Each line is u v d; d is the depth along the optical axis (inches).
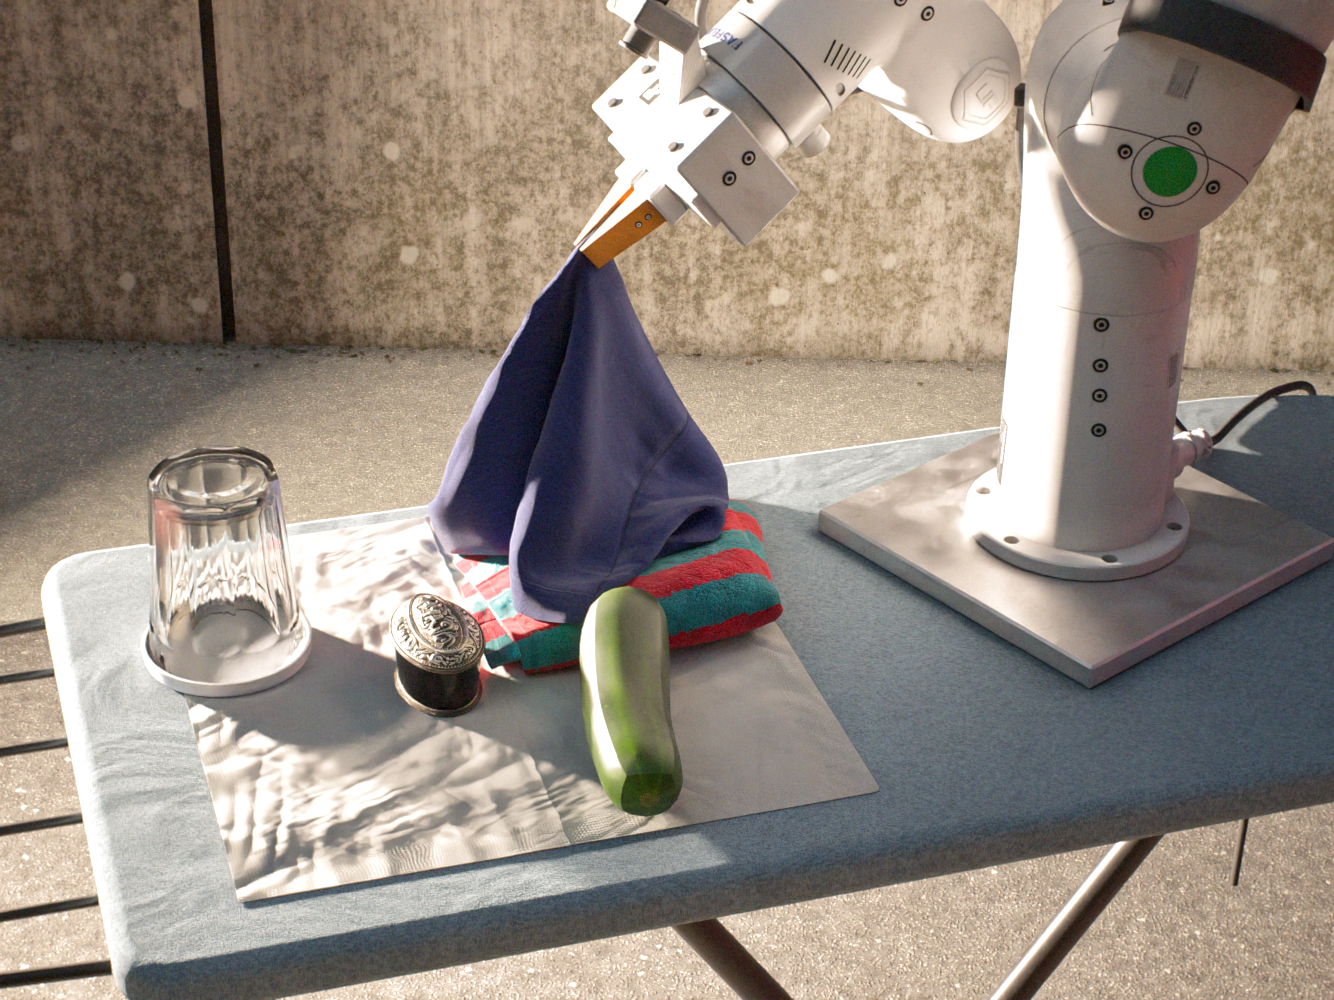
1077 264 53.51
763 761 51.41
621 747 49.06
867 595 56.79
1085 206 50.11
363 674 53.73
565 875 48.27
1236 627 55.97
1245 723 52.89
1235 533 58.22
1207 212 49.81
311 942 46.56
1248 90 48.36
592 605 52.73
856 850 49.24
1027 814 50.24
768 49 52.48
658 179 53.20
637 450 56.12
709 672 54.05
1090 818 50.51
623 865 48.56
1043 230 53.86
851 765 51.35
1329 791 52.07
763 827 49.63
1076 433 55.26
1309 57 48.10
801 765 51.32
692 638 54.13
